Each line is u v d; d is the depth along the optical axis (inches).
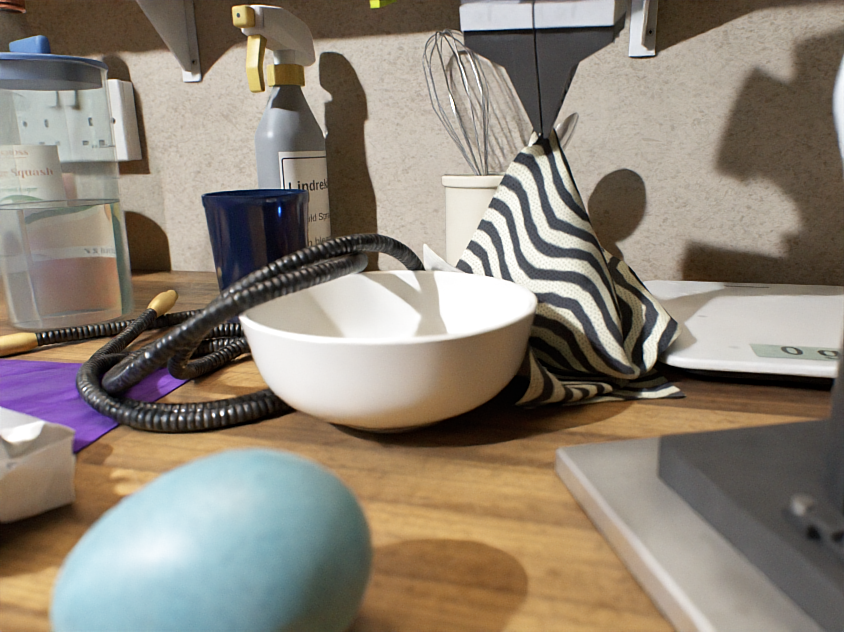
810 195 22.10
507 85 23.79
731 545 7.75
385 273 15.50
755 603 6.80
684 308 18.06
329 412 10.88
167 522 5.68
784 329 15.85
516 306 13.48
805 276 22.79
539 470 10.69
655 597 7.44
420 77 24.56
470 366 10.61
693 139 22.61
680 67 22.14
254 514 5.72
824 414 12.61
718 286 20.69
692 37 21.81
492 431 12.19
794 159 21.94
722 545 7.78
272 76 22.99
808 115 21.50
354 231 26.91
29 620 7.50
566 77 12.73
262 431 12.42
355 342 9.97
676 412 12.86
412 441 11.85
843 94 6.64
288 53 23.02
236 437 12.19
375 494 10.07
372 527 9.19
